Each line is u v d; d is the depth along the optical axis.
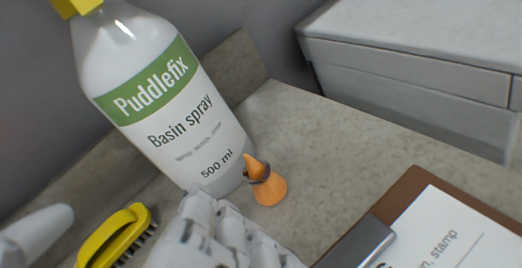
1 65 0.223
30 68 0.237
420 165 0.191
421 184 0.177
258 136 0.286
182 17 0.300
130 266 0.237
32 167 0.263
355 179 0.206
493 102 0.210
